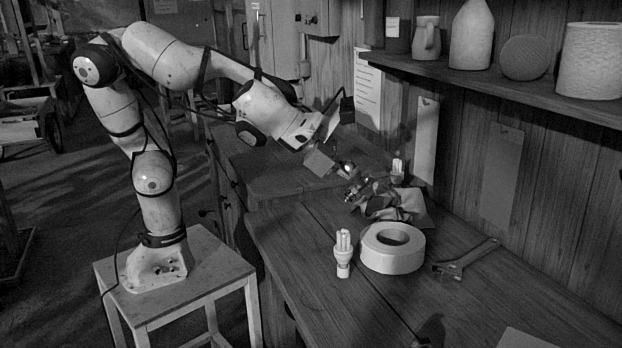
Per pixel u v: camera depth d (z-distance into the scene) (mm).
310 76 2186
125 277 1300
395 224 1103
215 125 2164
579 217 877
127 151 1211
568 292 921
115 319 1468
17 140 4024
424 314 875
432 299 916
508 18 958
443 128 1239
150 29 979
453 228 1181
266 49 2259
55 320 2167
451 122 1201
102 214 3219
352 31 1690
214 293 1267
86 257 2688
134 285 1262
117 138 1136
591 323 834
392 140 1551
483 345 794
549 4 858
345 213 1279
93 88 1013
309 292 951
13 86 4789
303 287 968
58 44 6001
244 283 1331
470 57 912
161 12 4097
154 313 1163
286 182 1497
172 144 4595
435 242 1119
